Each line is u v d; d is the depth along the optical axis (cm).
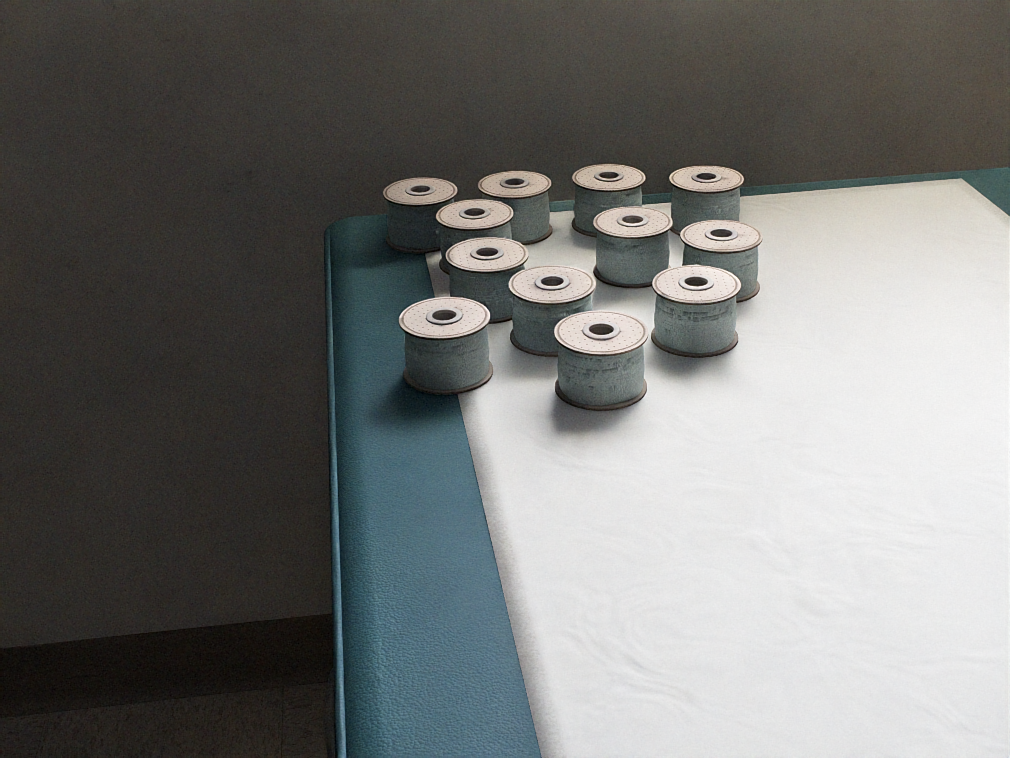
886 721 62.2
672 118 147.4
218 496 163.0
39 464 157.7
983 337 95.2
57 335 150.1
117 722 171.7
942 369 91.3
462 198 148.6
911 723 62.0
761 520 76.5
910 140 152.4
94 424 156.1
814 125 150.0
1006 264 105.9
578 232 113.8
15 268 145.7
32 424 155.1
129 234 145.6
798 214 116.1
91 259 146.4
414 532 76.4
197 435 158.6
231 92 139.6
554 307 92.9
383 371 93.4
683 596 70.6
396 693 64.8
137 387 154.5
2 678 171.5
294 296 151.6
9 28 133.6
